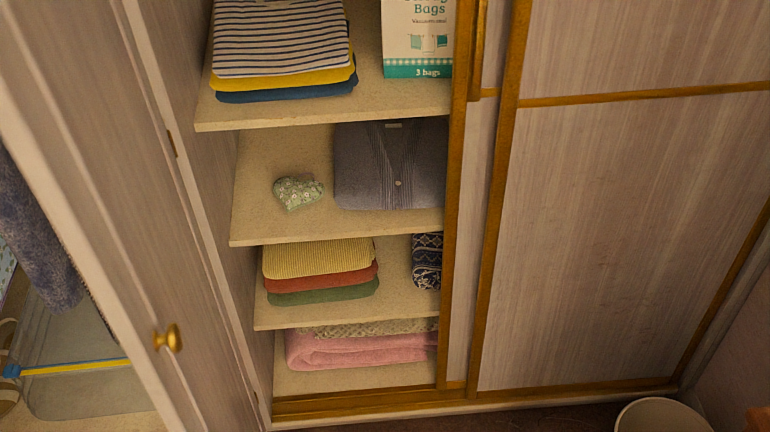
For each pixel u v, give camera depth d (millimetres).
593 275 1391
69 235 545
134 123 798
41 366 1608
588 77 1029
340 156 1434
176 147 1047
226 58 1127
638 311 1498
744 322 1491
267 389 1684
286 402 1743
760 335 1436
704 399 1698
